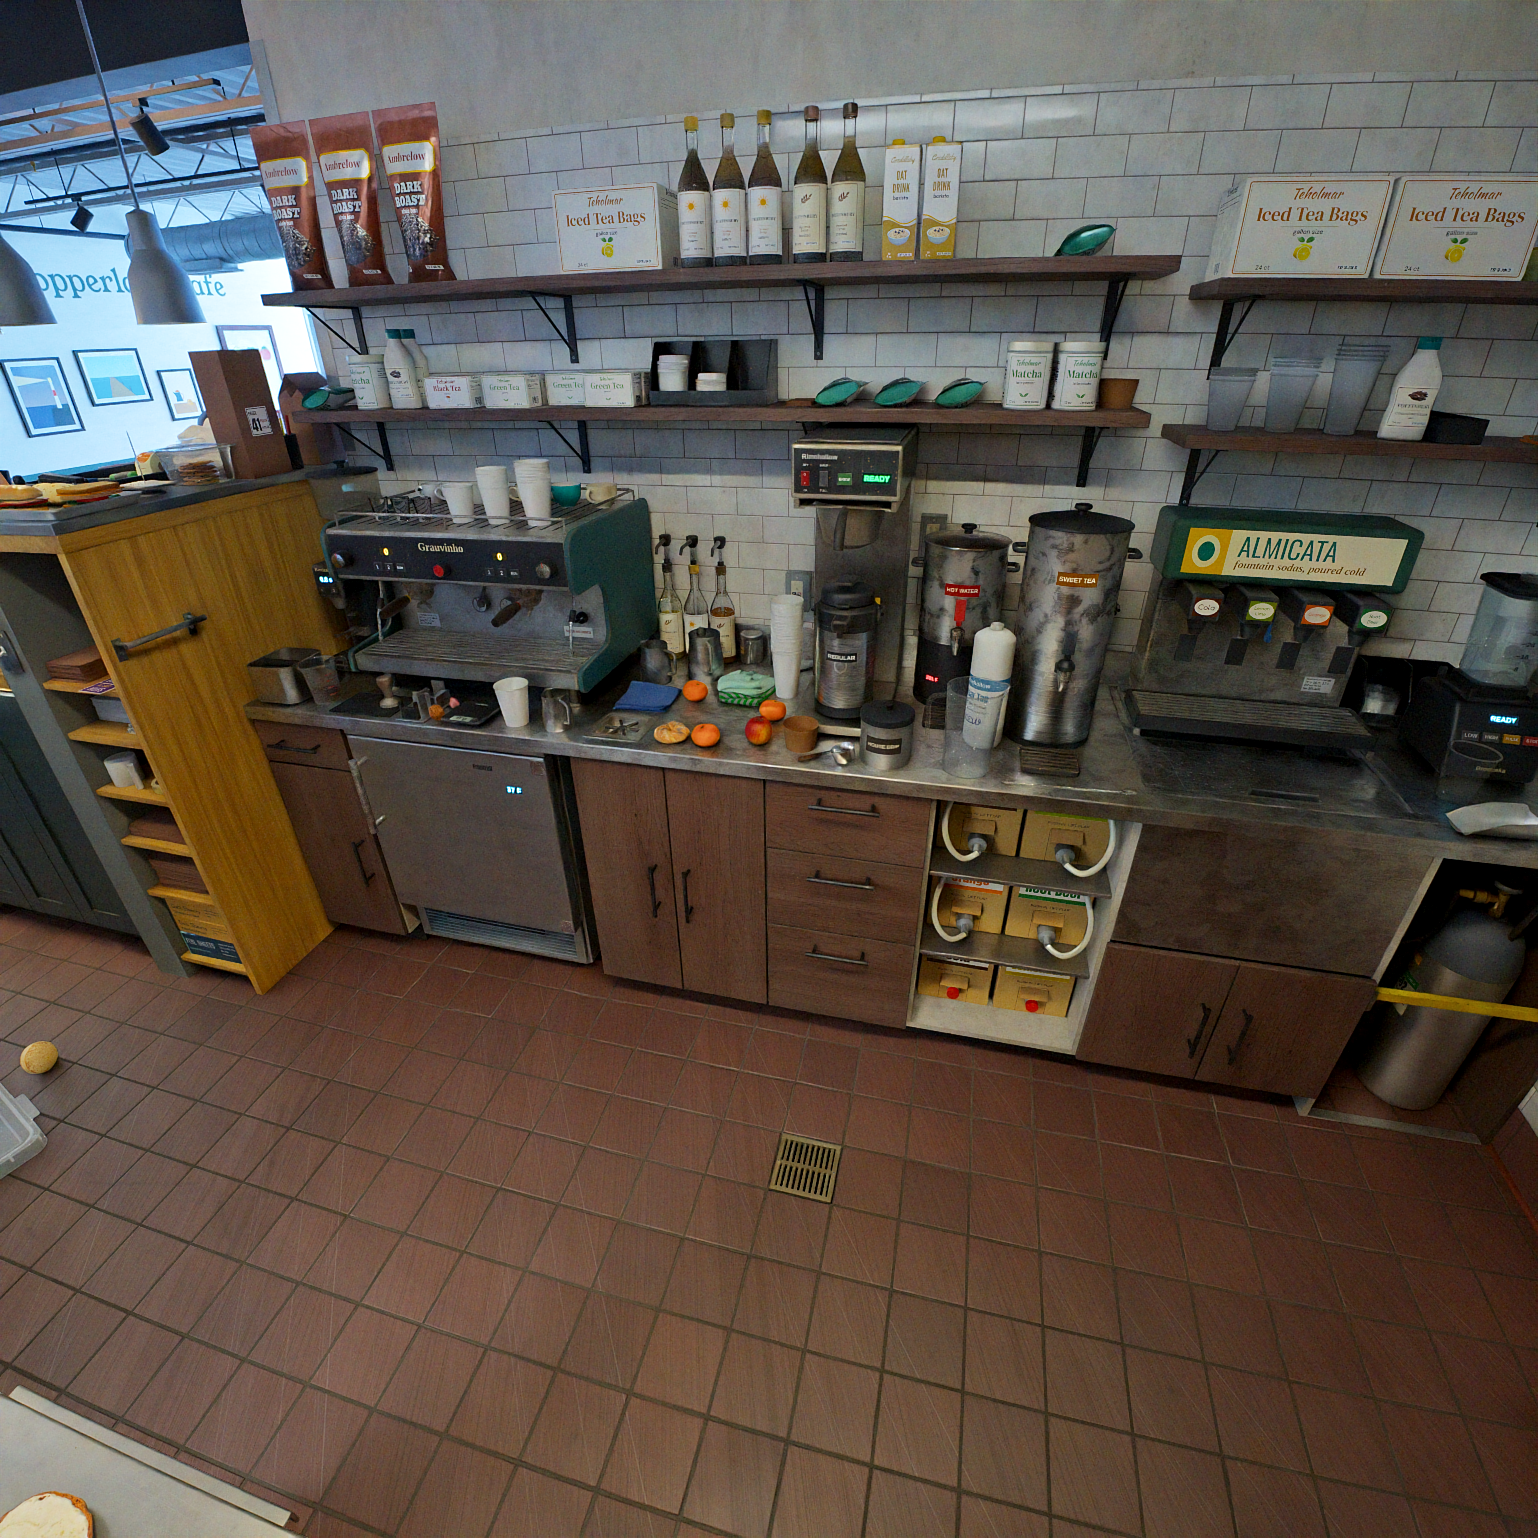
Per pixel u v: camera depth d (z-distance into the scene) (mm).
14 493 1697
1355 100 1484
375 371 2083
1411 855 1543
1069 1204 1759
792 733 1815
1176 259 1492
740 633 2336
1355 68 1461
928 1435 1376
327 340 2279
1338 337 1682
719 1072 2106
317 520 2376
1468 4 1371
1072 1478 1312
